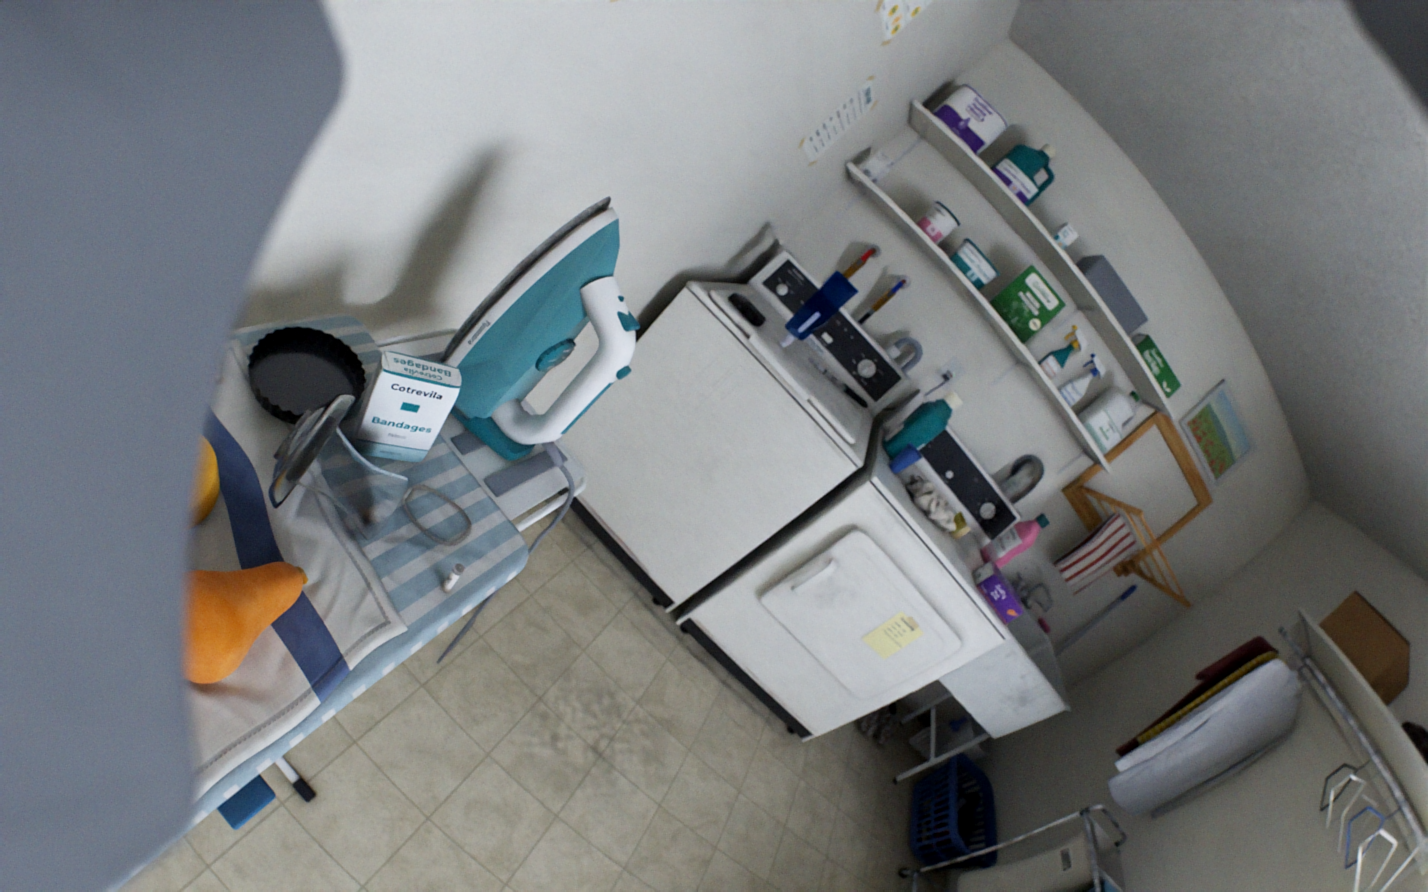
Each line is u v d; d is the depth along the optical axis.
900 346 1.899
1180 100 0.876
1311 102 0.426
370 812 0.716
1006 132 1.543
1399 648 0.521
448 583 0.357
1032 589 1.963
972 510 1.813
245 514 0.265
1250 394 1.446
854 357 1.806
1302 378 1.124
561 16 0.406
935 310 1.864
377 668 0.284
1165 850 1.001
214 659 0.168
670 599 1.704
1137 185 1.414
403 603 0.330
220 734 0.172
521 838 0.903
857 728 2.040
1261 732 0.923
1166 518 1.738
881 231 1.838
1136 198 1.433
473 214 0.598
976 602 1.338
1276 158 0.667
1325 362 0.932
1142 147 1.251
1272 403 1.406
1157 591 1.828
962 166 1.576
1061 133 1.464
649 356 1.441
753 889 1.163
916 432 1.557
